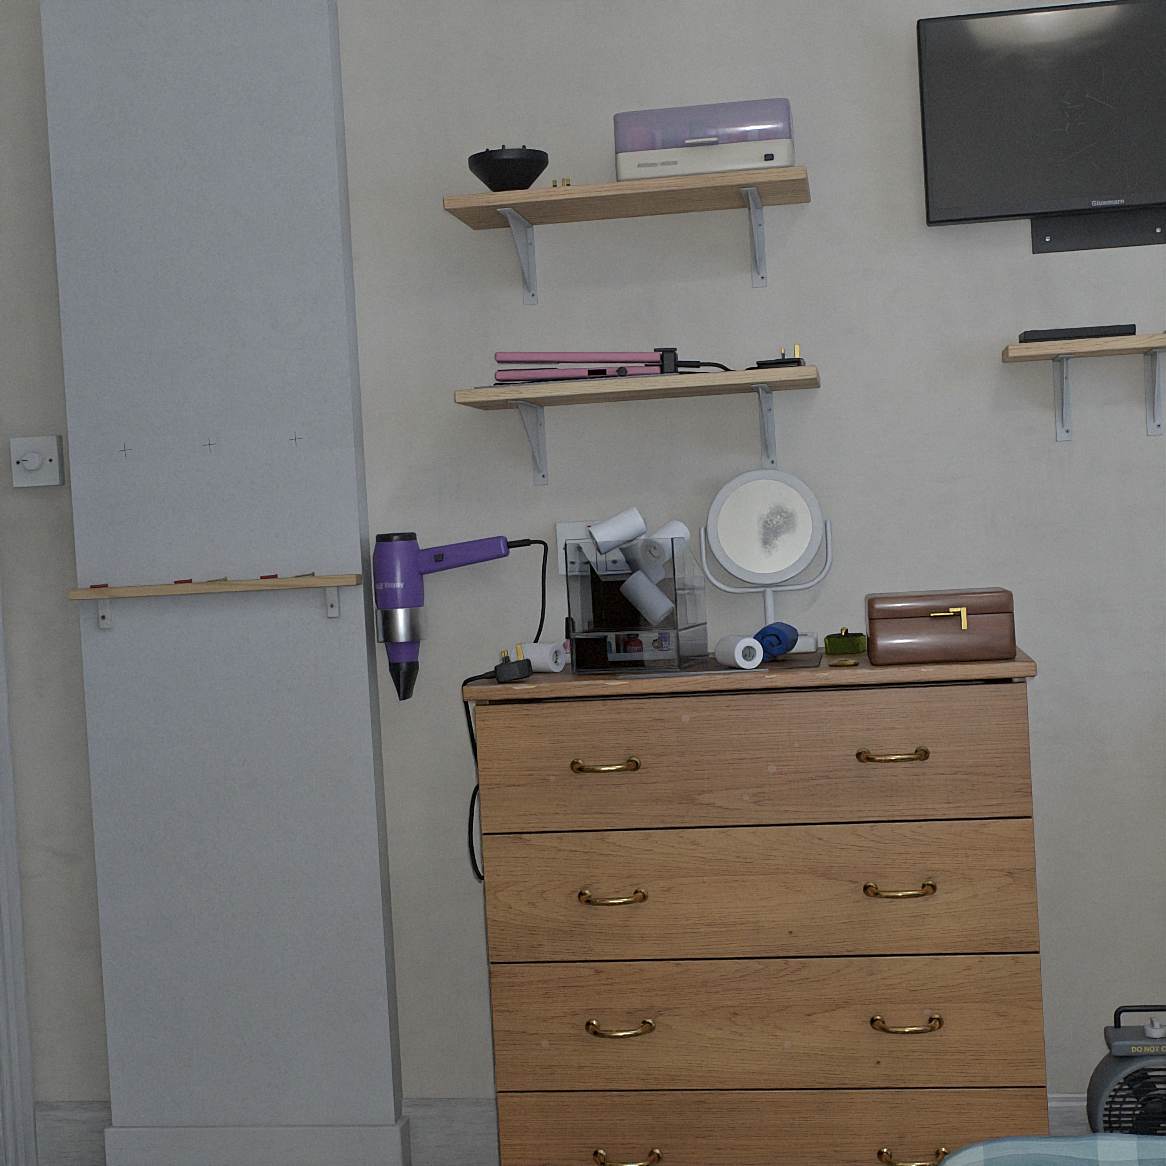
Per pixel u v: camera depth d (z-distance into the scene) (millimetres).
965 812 2512
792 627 2727
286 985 3081
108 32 3067
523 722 2601
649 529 3020
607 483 3027
